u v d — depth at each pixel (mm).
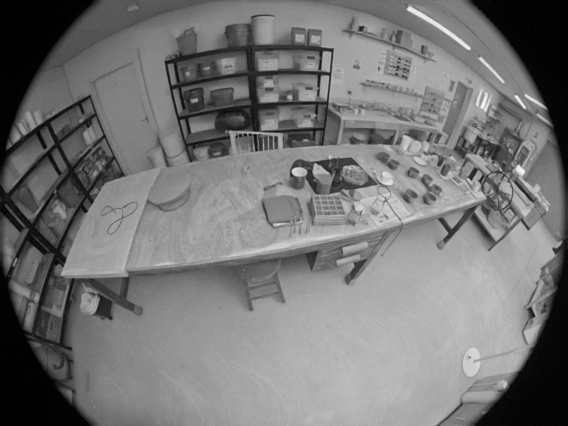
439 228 2076
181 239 894
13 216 575
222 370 1118
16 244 565
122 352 1042
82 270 678
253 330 1369
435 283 1559
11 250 479
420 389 866
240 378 1085
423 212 1033
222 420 814
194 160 2833
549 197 1792
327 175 1083
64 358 656
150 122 2293
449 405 645
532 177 2396
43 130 967
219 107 2202
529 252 1546
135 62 1541
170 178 1087
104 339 1069
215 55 1910
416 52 1940
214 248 865
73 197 1491
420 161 1480
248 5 1444
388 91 2723
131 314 1325
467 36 861
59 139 1133
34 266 751
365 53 2168
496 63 985
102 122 1955
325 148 1530
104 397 648
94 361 866
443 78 2452
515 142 2774
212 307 1487
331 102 2784
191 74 1760
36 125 696
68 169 1403
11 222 544
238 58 2025
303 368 1154
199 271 1723
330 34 1915
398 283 1613
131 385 847
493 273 1486
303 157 1417
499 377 470
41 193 1022
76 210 1517
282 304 1532
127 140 2425
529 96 980
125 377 881
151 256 814
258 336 1336
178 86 1780
